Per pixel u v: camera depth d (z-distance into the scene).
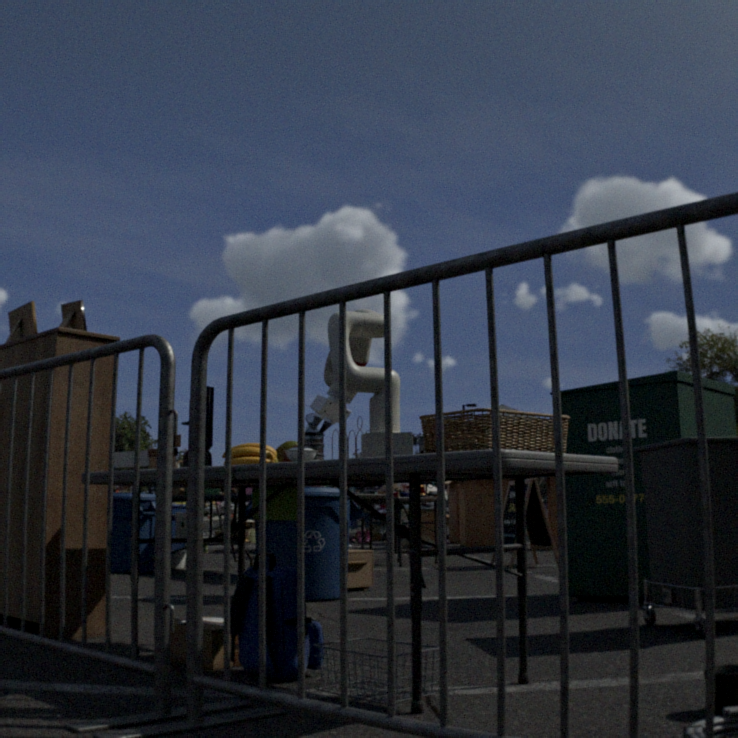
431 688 2.292
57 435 3.291
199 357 2.068
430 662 2.780
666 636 3.149
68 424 2.437
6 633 2.483
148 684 2.348
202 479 2.009
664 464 3.416
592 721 1.884
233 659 2.577
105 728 1.800
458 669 2.640
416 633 2.079
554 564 7.827
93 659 2.154
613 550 4.470
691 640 3.011
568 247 1.420
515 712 2.017
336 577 4.881
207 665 2.636
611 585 4.436
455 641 3.244
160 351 2.162
